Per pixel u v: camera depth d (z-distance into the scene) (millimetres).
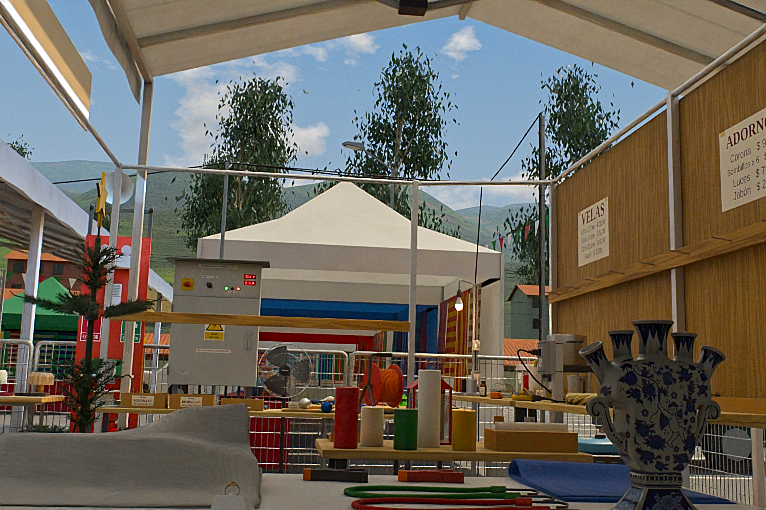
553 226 4867
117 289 6389
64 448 1235
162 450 1250
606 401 1105
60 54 3596
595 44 5248
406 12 1801
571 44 5336
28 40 3052
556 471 1510
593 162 4333
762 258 2756
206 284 6314
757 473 5092
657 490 1084
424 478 1461
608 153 4135
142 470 1233
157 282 12235
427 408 2139
